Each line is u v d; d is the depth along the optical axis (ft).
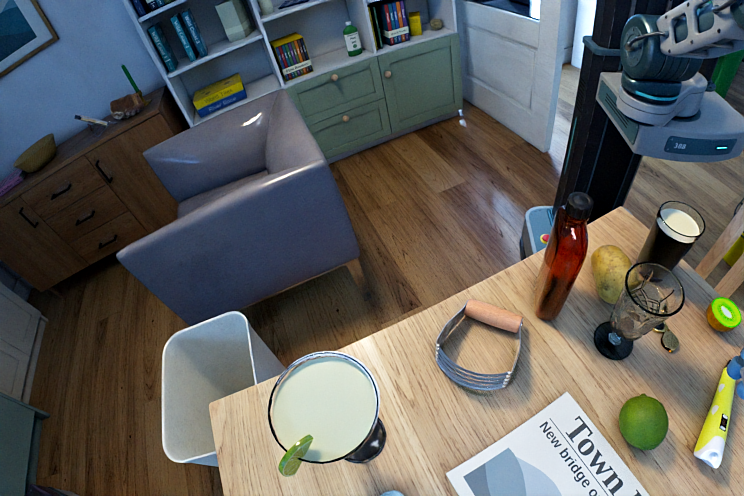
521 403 1.421
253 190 3.035
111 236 5.787
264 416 1.621
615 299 1.498
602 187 3.311
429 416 1.480
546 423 1.315
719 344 1.300
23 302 5.437
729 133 1.673
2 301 4.925
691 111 1.778
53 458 3.974
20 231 4.850
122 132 4.727
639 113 1.658
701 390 1.205
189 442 2.703
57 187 4.739
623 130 2.163
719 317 1.283
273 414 1.082
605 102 2.390
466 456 1.331
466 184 5.992
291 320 4.911
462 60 7.152
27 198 4.581
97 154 4.740
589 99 2.654
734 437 1.030
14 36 3.837
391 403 1.555
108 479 3.703
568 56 8.390
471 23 6.171
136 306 5.729
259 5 4.809
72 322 5.828
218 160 4.448
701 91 1.668
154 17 4.690
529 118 6.021
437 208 5.753
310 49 6.154
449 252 5.123
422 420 1.474
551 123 5.645
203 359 3.445
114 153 4.863
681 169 5.187
